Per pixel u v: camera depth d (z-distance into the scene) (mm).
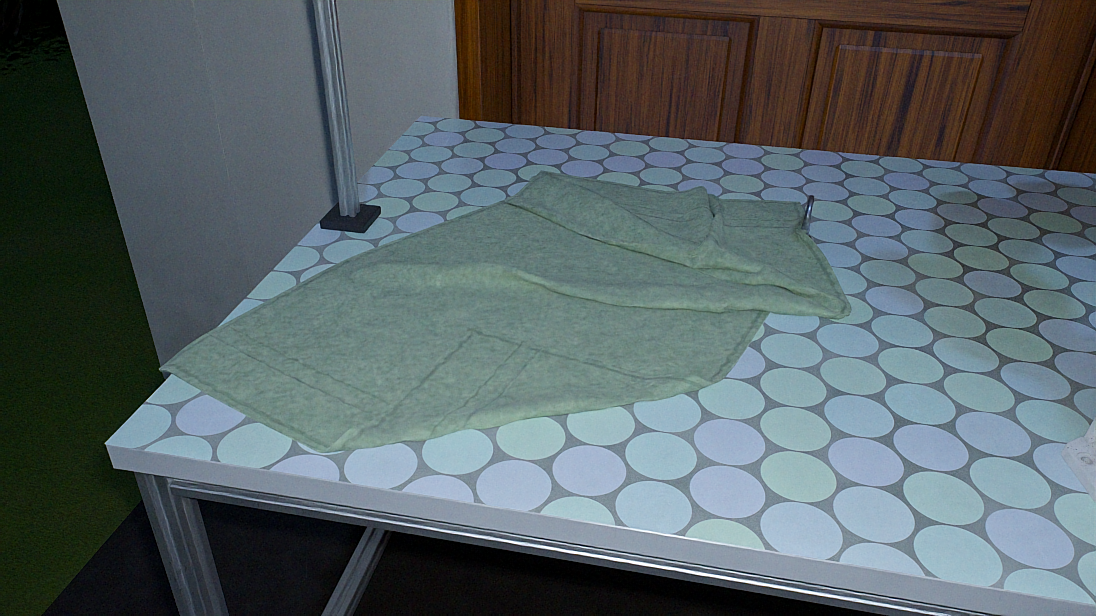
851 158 1335
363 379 841
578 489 723
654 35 1671
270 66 1609
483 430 784
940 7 1534
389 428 775
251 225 1807
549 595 1589
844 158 1334
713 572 715
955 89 1607
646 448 767
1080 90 1523
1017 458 765
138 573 1619
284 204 1762
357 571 1341
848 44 1612
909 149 1682
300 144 1682
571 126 1795
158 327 2015
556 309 953
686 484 730
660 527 689
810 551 671
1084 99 1522
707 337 912
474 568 1639
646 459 755
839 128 1689
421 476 733
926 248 1091
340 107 1037
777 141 1720
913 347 906
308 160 1696
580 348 891
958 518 703
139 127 1738
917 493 726
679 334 916
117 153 1782
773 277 976
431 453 757
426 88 1563
